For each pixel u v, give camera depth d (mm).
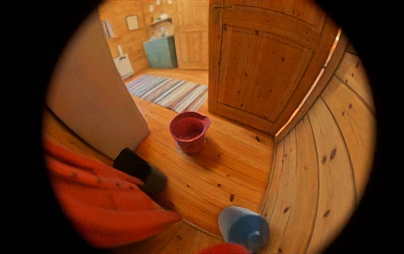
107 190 160
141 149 866
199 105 1261
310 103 469
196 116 849
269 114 834
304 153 430
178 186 690
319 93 380
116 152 654
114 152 634
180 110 1192
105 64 345
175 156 844
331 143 248
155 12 1253
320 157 293
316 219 153
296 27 260
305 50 333
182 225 443
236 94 851
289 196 384
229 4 317
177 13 1062
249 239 215
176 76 1856
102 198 125
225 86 839
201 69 2091
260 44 459
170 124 734
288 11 212
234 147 909
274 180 636
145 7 1128
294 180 416
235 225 284
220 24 447
